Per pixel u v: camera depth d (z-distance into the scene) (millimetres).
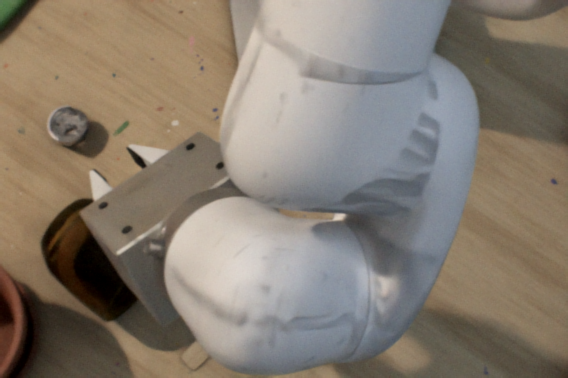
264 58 425
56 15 920
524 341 878
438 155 447
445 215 471
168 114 905
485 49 939
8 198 878
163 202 582
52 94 902
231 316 464
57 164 888
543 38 945
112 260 618
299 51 411
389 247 488
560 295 889
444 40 938
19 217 875
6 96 899
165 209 572
